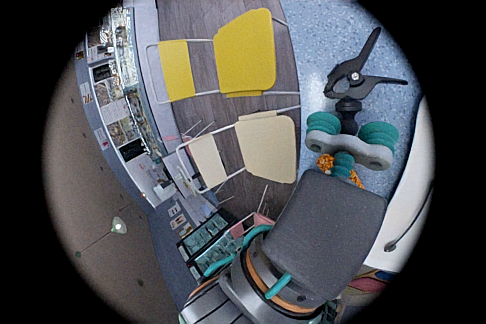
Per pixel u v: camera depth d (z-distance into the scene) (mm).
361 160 51
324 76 98
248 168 783
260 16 235
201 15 705
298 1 52
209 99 1435
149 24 1111
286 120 429
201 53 1069
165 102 476
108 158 2887
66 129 905
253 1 397
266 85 408
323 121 70
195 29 883
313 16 58
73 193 833
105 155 2775
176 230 3581
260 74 396
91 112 2019
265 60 346
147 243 2688
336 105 93
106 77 2198
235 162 1734
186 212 4396
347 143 53
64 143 824
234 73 476
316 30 69
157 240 3159
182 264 2391
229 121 1374
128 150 3755
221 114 1416
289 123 426
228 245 2828
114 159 3088
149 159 4454
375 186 97
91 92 1791
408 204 50
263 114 512
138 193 4023
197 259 2146
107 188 2234
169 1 720
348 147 53
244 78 457
